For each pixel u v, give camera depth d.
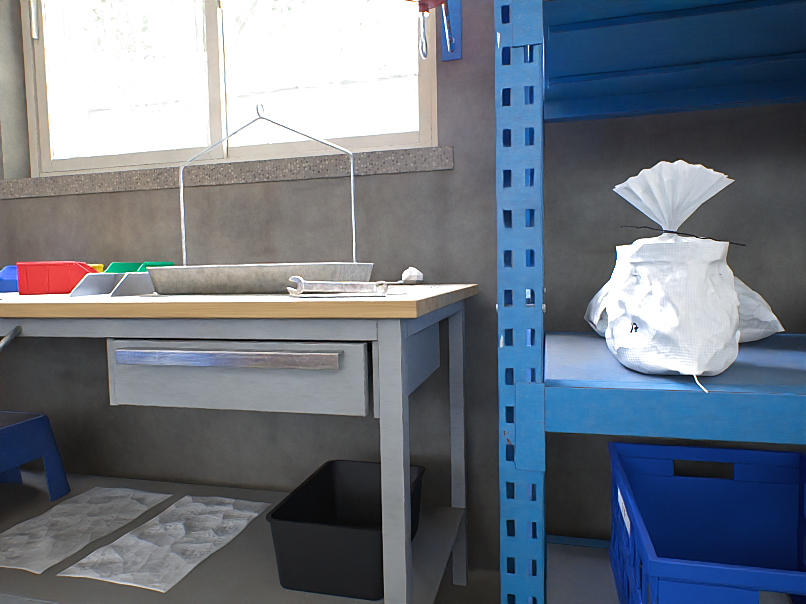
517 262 0.701
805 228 1.225
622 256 0.805
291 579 1.026
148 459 1.700
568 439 1.382
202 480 1.657
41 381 1.784
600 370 0.799
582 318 1.355
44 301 0.921
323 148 1.637
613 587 1.089
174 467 1.678
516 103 0.689
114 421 1.723
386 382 0.786
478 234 1.405
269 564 1.126
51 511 1.396
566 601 1.046
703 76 1.069
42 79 1.832
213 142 1.690
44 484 1.585
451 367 1.358
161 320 0.873
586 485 1.379
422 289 1.097
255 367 0.808
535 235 0.693
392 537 0.799
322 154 1.597
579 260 1.348
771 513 1.093
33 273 1.278
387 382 0.786
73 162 1.823
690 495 1.128
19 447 1.399
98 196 1.683
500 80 0.692
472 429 1.442
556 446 1.391
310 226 1.517
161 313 0.837
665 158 1.286
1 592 1.047
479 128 1.387
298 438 1.568
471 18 1.375
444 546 1.184
